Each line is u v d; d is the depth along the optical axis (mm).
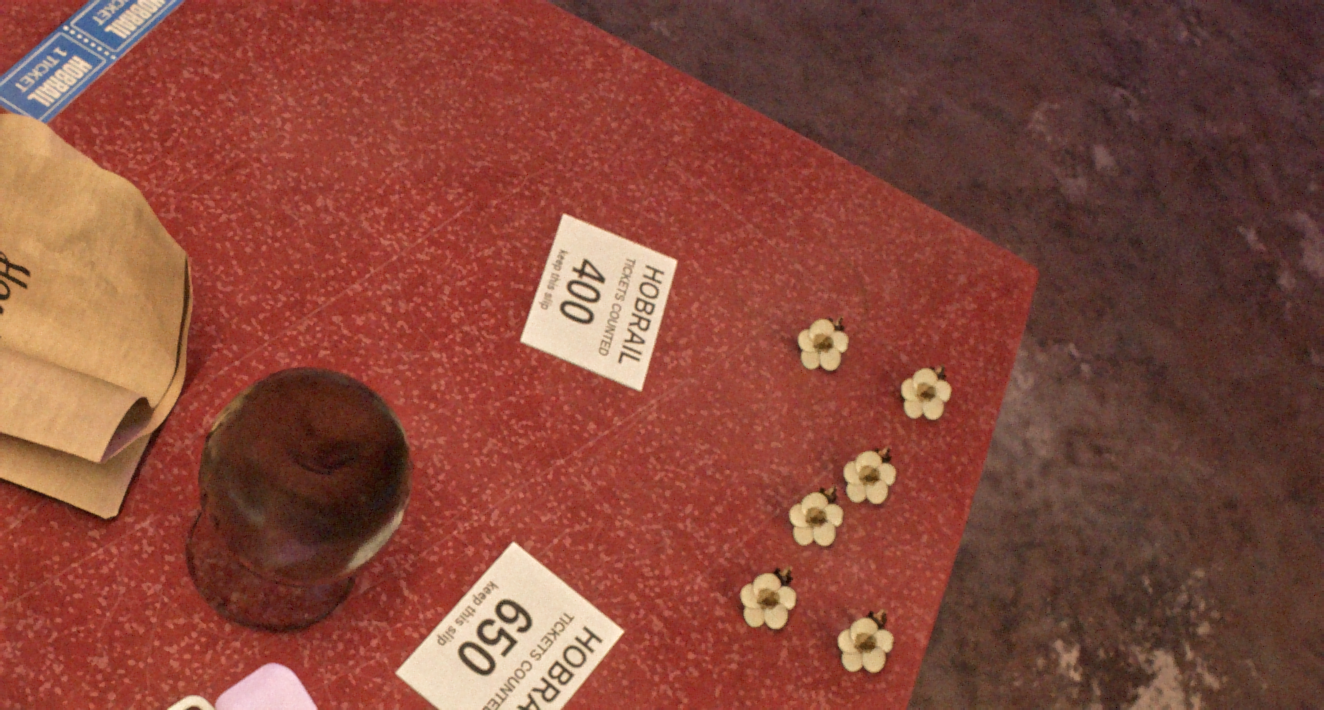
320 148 689
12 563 573
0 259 603
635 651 598
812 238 714
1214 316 2108
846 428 665
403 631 586
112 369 614
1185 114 2310
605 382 655
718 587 617
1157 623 1839
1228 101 2350
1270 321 2127
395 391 635
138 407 608
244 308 642
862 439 664
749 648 607
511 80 728
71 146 667
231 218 663
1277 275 2177
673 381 661
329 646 578
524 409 641
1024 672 1772
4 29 692
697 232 703
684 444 647
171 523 591
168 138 678
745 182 723
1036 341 2019
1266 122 2345
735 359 672
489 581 601
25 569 573
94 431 558
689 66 2145
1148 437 1977
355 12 732
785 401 666
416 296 659
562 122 721
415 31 733
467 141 705
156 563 582
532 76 732
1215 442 1996
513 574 604
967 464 668
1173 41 2394
